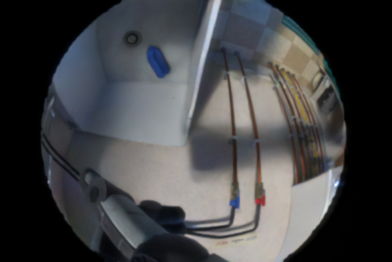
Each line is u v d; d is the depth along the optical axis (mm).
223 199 526
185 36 417
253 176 586
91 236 323
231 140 604
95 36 319
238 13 605
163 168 553
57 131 377
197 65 247
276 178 593
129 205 63
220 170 581
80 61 320
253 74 942
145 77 618
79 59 305
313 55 617
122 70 566
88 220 370
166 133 555
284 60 888
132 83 635
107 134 517
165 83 651
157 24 360
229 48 942
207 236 409
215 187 546
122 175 511
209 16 136
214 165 587
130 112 570
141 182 513
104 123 533
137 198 481
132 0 196
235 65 919
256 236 450
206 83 800
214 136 648
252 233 459
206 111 705
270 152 654
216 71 873
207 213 493
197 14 321
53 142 339
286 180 594
